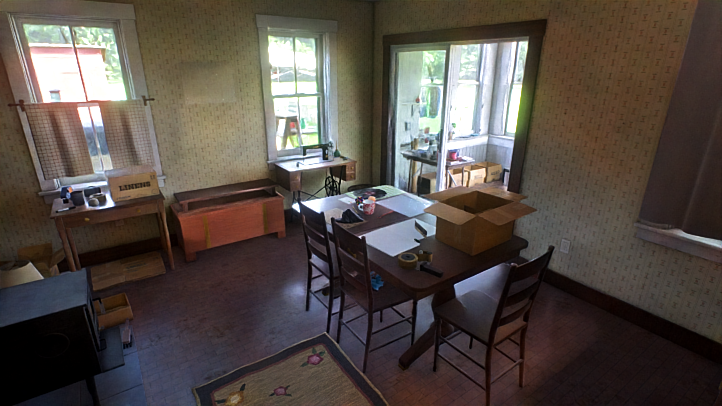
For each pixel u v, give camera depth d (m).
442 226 2.371
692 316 2.526
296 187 4.084
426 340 2.437
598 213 2.895
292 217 4.605
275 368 2.386
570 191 3.039
